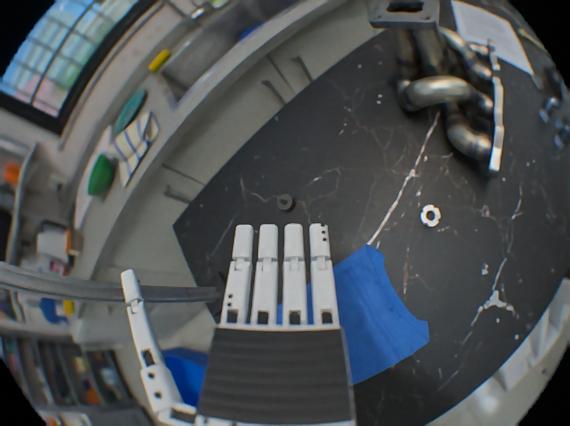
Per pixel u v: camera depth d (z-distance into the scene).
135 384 1.662
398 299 0.257
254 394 0.085
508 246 0.193
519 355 0.314
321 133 0.364
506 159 0.210
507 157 0.209
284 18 0.371
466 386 0.168
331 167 0.343
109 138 0.645
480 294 0.203
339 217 0.321
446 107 0.246
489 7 0.193
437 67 0.209
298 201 0.355
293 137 0.387
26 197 0.549
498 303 0.184
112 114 0.705
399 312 0.252
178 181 0.553
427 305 0.238
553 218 0.146
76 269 0.635
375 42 0.356
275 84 0.496
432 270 0.246
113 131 0.696
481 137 0.190
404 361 0.230
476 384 0.160
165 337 1.437
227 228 0.407
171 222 0.643
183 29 0.615
